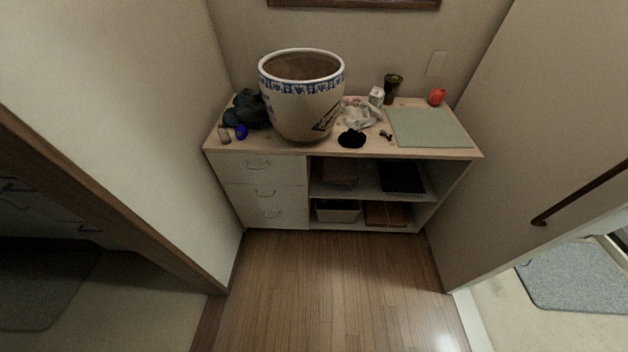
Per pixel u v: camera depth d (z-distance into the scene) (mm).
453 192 1226
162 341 1117
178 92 771
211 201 1031
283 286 1299
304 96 693
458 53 1045
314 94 695
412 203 1528
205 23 930
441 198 1166
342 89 778
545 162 729
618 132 552
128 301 1237
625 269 1381
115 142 541
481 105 1031
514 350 1108
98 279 1314
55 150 413
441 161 1177
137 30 594
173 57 740
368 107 1015
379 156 911
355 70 1123
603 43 587
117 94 543
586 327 1177
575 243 1494
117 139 547
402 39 1008
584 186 581
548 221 713
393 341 1127
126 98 568
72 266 1356
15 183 835
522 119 818
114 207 535
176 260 818
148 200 652
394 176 1272
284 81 670
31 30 380
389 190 1202
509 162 868
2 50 347
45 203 943
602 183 550
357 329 1160
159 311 1206
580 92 636
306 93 686
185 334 1138
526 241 786
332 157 1242
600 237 1499
